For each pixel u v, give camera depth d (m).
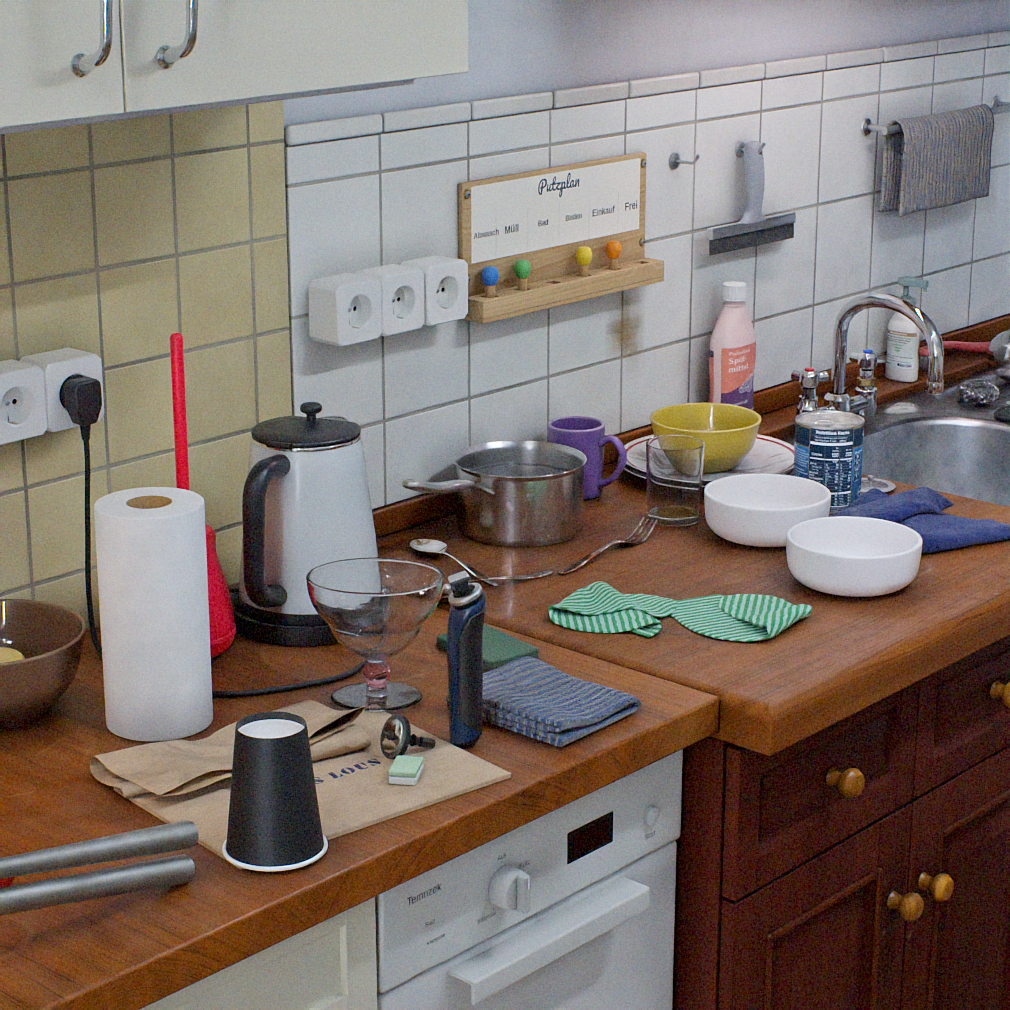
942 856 2.654
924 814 2.585
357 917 1.972
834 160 3.337
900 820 2.545
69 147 2.298
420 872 1.962
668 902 2.347
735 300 3.134
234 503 2.570
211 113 2.429
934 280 3.619
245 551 2.324
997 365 3.564
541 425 2.951
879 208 3.408
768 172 3.218
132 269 2.391
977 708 2.633
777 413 3.328
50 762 2.100
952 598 2.542
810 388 3.205
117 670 2.135
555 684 2.251
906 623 2.464
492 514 2.710
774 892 2.371
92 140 2.318
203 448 2.518
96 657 2.362
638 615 2.451
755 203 3.147
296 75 2.092
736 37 3.113
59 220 2.307
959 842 2.675
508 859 2.119
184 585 2.114
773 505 2.822
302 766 1.874
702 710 2.240
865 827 2.497
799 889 2.409
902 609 2.507
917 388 3.509
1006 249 3.773
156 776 2.025
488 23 2.736
